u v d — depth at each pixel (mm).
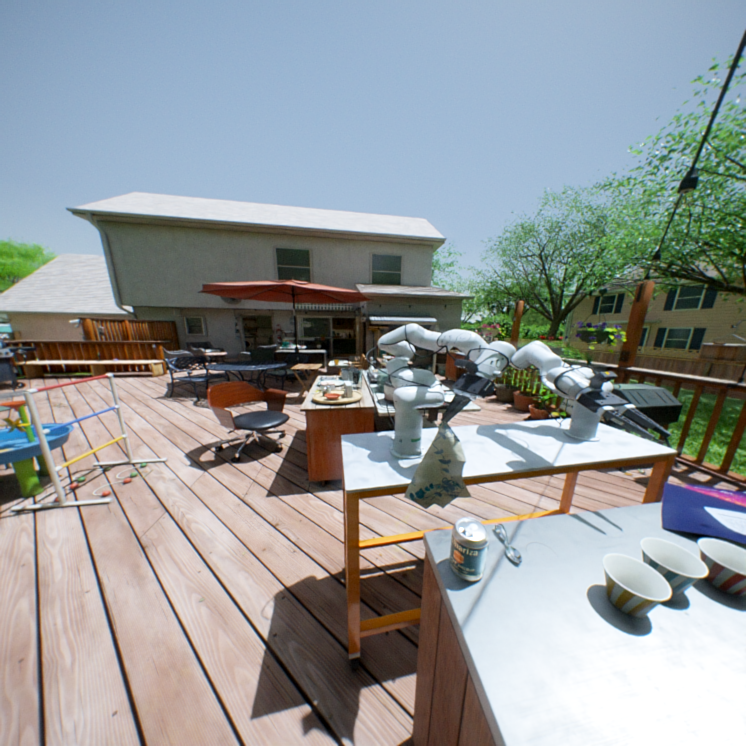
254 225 7782
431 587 541
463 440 1042
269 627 1005
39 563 1256
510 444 1012
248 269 8373
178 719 766
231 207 9032
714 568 467
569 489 1395
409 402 845
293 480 1968
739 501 718
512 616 421
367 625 875
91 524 1505
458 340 757
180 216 7563
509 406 3969
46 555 1300
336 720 770
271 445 2541
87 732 739
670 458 978
